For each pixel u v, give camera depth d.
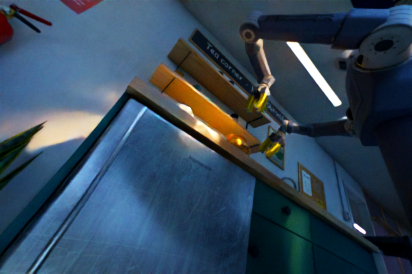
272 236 0.672
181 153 0.486
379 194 3.729
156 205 0.400
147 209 0.385
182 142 0.500
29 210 0.306
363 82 0.601
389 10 0.521
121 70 1.076
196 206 0.464
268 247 0.640
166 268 0.373
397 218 4.466
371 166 3.005
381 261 2.907
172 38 1.458
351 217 2.695
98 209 0.331
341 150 2.871
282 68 1.963
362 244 1.166
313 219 0.910
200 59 1.289
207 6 1.658
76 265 0.293
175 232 0.408
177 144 0.487
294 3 1.459
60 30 0.932
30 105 0.762
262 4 1.524
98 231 0.322
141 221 0.370
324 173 2.640
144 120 0.447
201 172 0.509
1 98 0.719
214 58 1.728
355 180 3.521
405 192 0.452
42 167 0.724
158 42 1.344
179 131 0.505
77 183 0.324
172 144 0.477
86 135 0.852
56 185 0.334
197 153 0.522
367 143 0.652
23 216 0.300
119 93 1.022
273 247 0.656
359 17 0.520
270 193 0.750
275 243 0.670
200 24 1.788
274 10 1.535
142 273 0.345
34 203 0.311
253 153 1.670
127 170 0.384
